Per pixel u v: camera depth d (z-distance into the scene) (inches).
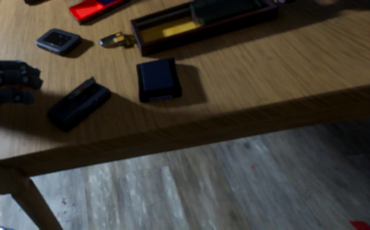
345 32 19.39
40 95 24.53
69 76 25.05
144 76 21.14
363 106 19.95
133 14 28.38
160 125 18.77
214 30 22.38
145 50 23.33
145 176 50.54
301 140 46.93
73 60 26.43
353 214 39.40
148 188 48.96
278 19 21.93
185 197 46.23
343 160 43.62
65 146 20.02
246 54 20.60
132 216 46.69
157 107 19.83
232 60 20.62
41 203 28.35
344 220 39.15
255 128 21.29
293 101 17.27
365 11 20.07
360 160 43.20
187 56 22.24
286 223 40.19
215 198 44.83
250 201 43.15
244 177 45.64
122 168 52.89
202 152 50.42
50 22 32.50
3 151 21.45
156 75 20.84
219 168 47.72
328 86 17.18
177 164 50.29
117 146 19.91
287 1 21.13
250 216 41.87
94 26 29.14
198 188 46.57
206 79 20.18
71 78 24.78
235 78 19.49
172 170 49.84
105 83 23.04
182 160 50.52
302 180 43.11
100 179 52.73
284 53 19.66
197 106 18.90
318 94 17.04
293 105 17.44
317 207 40.56
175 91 19.63
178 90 19.61
